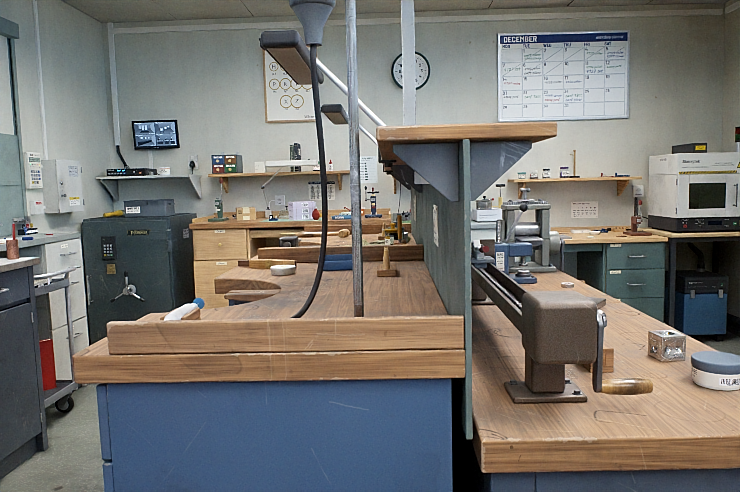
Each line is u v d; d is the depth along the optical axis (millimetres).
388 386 917
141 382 915
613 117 4637
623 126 4660
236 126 4739
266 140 4744
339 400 921
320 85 4690
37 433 2723
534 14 4569
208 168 4778
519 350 1384
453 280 1044
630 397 1067
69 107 4185
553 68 4618
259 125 4734
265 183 4546
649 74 4615
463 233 886
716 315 4297
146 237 4178
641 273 4149
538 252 2633
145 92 4731
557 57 4609
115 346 910
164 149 4773
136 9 4365
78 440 2889
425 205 1806
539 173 4713
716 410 995
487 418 991
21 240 3084
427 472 929
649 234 4262
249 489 940
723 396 1057
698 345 1383
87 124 4434
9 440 2521
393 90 4679
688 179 4123
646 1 4486
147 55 4702
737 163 4122
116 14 4473
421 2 4393
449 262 1108
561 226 4750
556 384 1061
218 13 4532
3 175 3416
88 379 916
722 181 4118
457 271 978
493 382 1168
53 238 3317
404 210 4770
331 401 922
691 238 4134
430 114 4690
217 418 929
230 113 4730
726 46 4547
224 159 4581
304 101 4694
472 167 920
